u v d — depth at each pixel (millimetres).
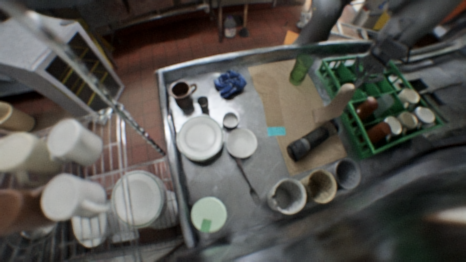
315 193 700
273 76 899
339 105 679
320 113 773
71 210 289
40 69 974
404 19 400
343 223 385
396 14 431
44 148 362
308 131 797
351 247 240
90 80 339
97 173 1572
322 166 743
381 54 471
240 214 679
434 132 808
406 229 220
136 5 1412
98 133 1713
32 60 972
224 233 654
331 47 932
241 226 663
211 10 2080
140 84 1916
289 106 839
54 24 1099
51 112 1806
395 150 769
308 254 287
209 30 2219
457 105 984
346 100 638
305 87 880
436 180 403
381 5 2155
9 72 1077
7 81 1695
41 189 325
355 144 762
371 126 771
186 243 577
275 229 483
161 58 2046
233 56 855
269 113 822
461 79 1041
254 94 860
